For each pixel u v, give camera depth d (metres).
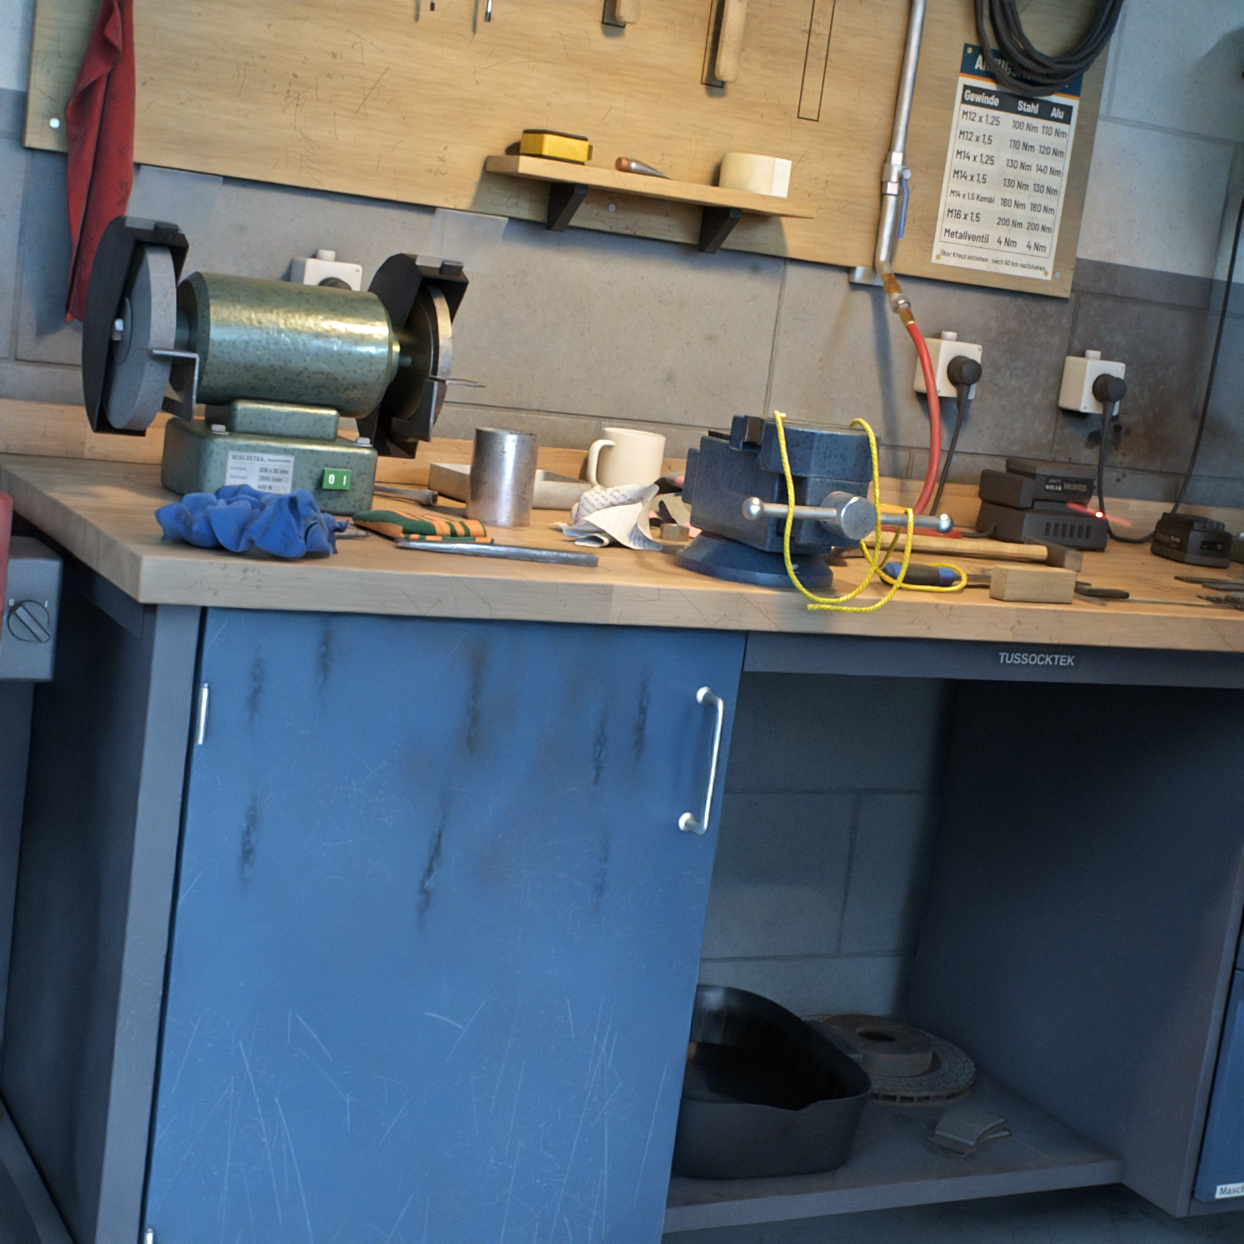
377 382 2.212
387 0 2.490
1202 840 2.577
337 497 2.193
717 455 2.182
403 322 2.249
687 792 2.113
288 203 2.501
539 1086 2.101
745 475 2.132
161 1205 1.937
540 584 1.945
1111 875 2.718
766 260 2.816
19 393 2.401
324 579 1.847
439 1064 2.043
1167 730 2.639
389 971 1.998
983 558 2.625
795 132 2.778
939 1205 2.880
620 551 2.222
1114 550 2.957
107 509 2.026
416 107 2.532
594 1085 2.131
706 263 2.775
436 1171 2.065
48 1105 2.259
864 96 2.815
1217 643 2.350
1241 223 3.052
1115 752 2.721
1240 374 3.240
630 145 2.672
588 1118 2.136
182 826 1.884
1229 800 2.540
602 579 1.994
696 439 2.820
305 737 1.912
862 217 2.851
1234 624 2.356
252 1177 1.974
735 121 2.734
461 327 2.634
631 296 2.734
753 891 3.008
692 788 2.115
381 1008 2.002
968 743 2.991
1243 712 2.526
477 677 1.980
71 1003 2.191
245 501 1.858
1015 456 3.072
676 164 2.707
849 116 2.811
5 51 2.322
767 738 2.968
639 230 2.701
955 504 2.989
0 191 2.348
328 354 2.176
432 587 1.896
